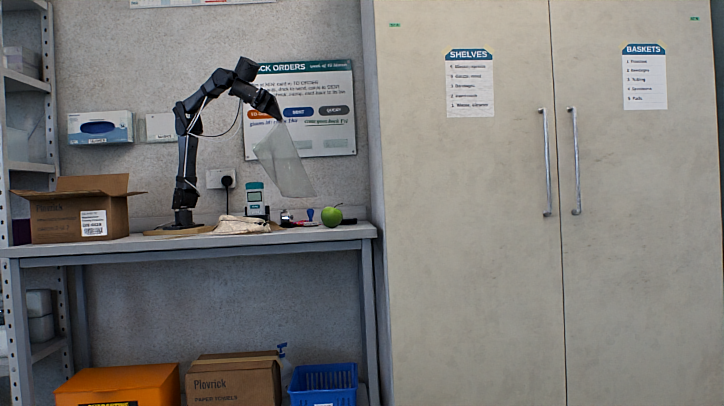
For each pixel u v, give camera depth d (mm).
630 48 1746
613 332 1760
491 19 1720
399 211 1714
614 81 1746
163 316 2271
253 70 1882
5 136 1843
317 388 2238
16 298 1748
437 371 1730
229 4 2263
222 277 2282
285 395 2149
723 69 1861
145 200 2258
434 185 1719
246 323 2290
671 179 1762
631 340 1764
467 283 1730
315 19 2284
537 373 1748
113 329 2260
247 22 2269
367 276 1811
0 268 1828
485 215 1730
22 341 1752
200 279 2277
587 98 1742
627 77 1747
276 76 2266
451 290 1728
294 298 2300
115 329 2260
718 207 1773
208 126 2267
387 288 1753
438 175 1719
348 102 2284
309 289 2302
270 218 2270
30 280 2237
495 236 1733
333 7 2287
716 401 1786
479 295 1733
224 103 2269
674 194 1764
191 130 2047
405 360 1724
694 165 1766
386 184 1711
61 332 2202
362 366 2321
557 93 1736
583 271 1751
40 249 1731
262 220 1910
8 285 1830
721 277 1778
